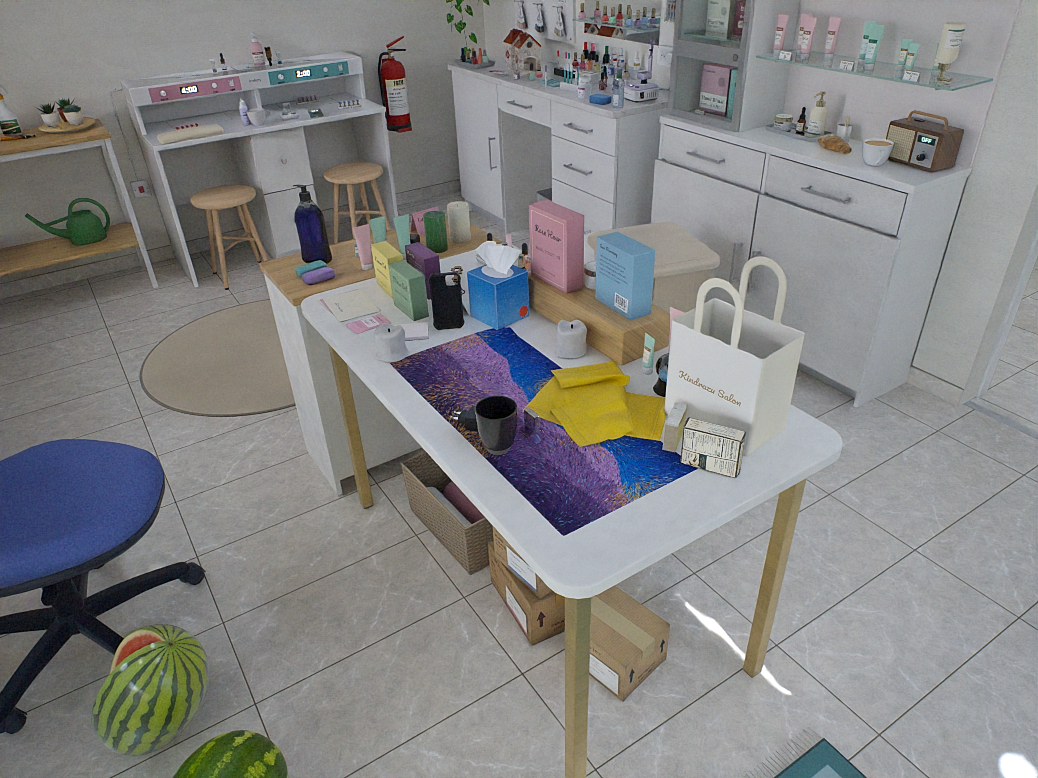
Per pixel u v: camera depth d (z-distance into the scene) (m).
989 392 2.908
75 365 3.314
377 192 4.133
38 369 3.295
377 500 2.500
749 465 1.423
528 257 2.181
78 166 3.847
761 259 1.404
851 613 2.049
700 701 1.842
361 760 1.744
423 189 4.972
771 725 1.783
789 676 1.892
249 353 3.343
